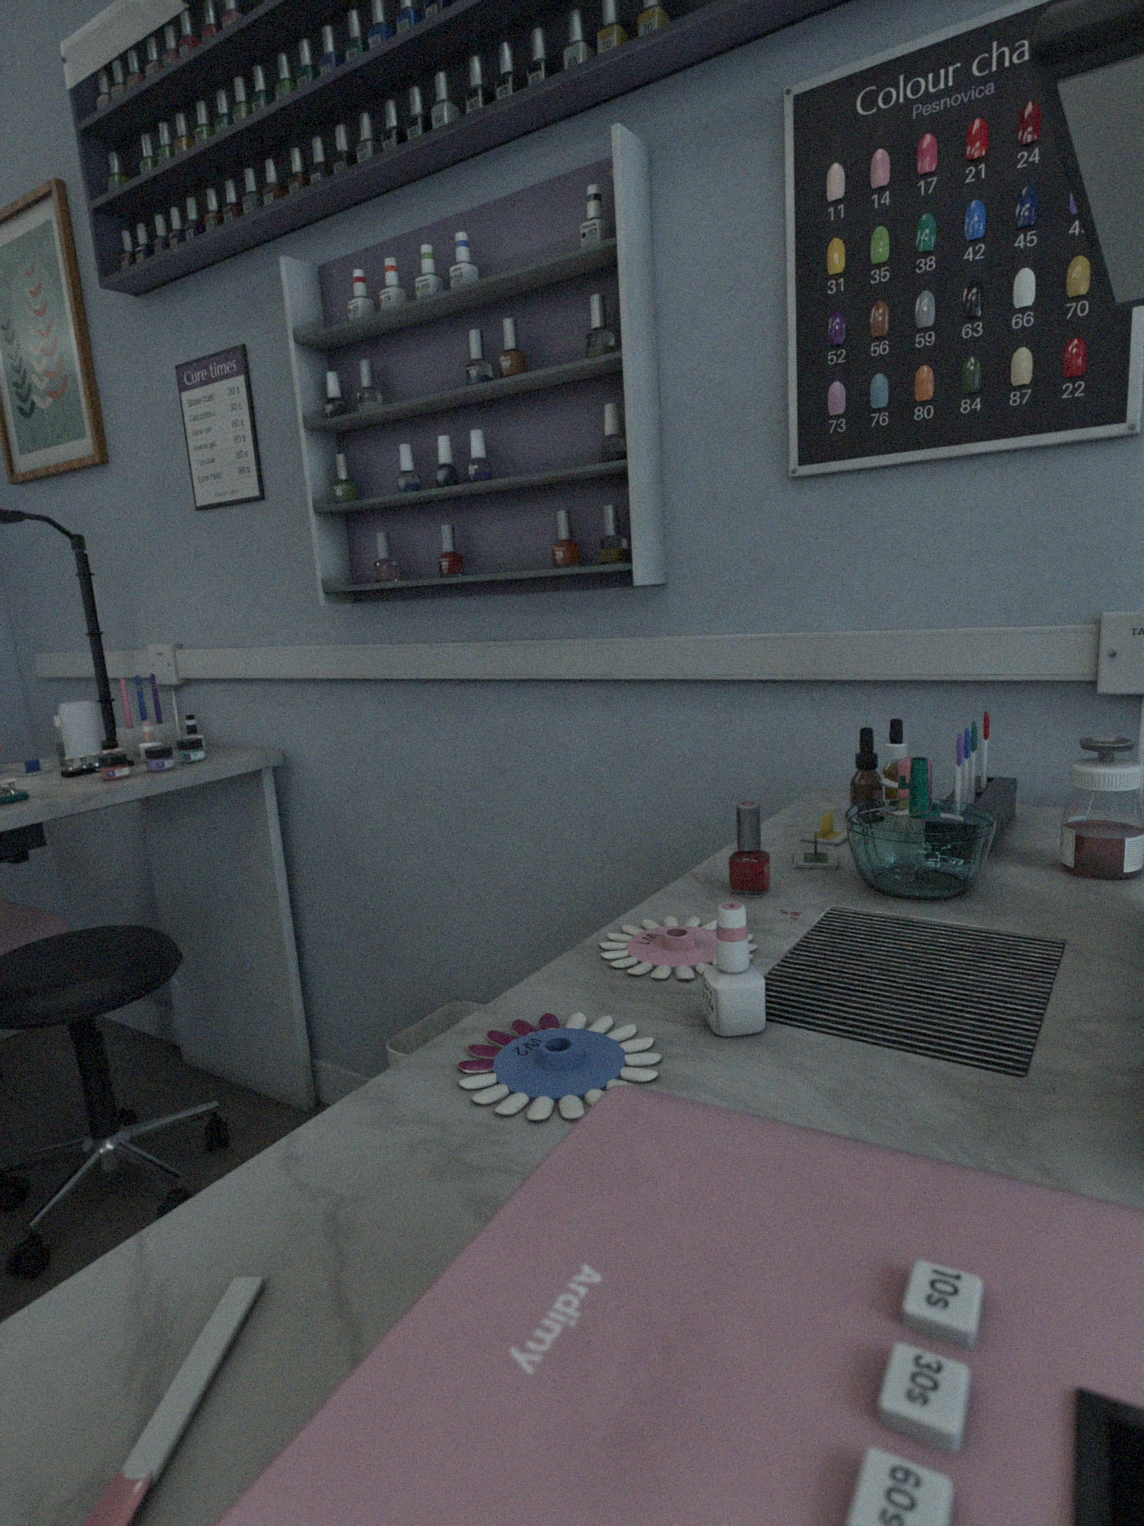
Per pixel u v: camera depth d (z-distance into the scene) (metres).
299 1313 0.351
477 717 1.467
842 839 0.910
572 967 0.655
